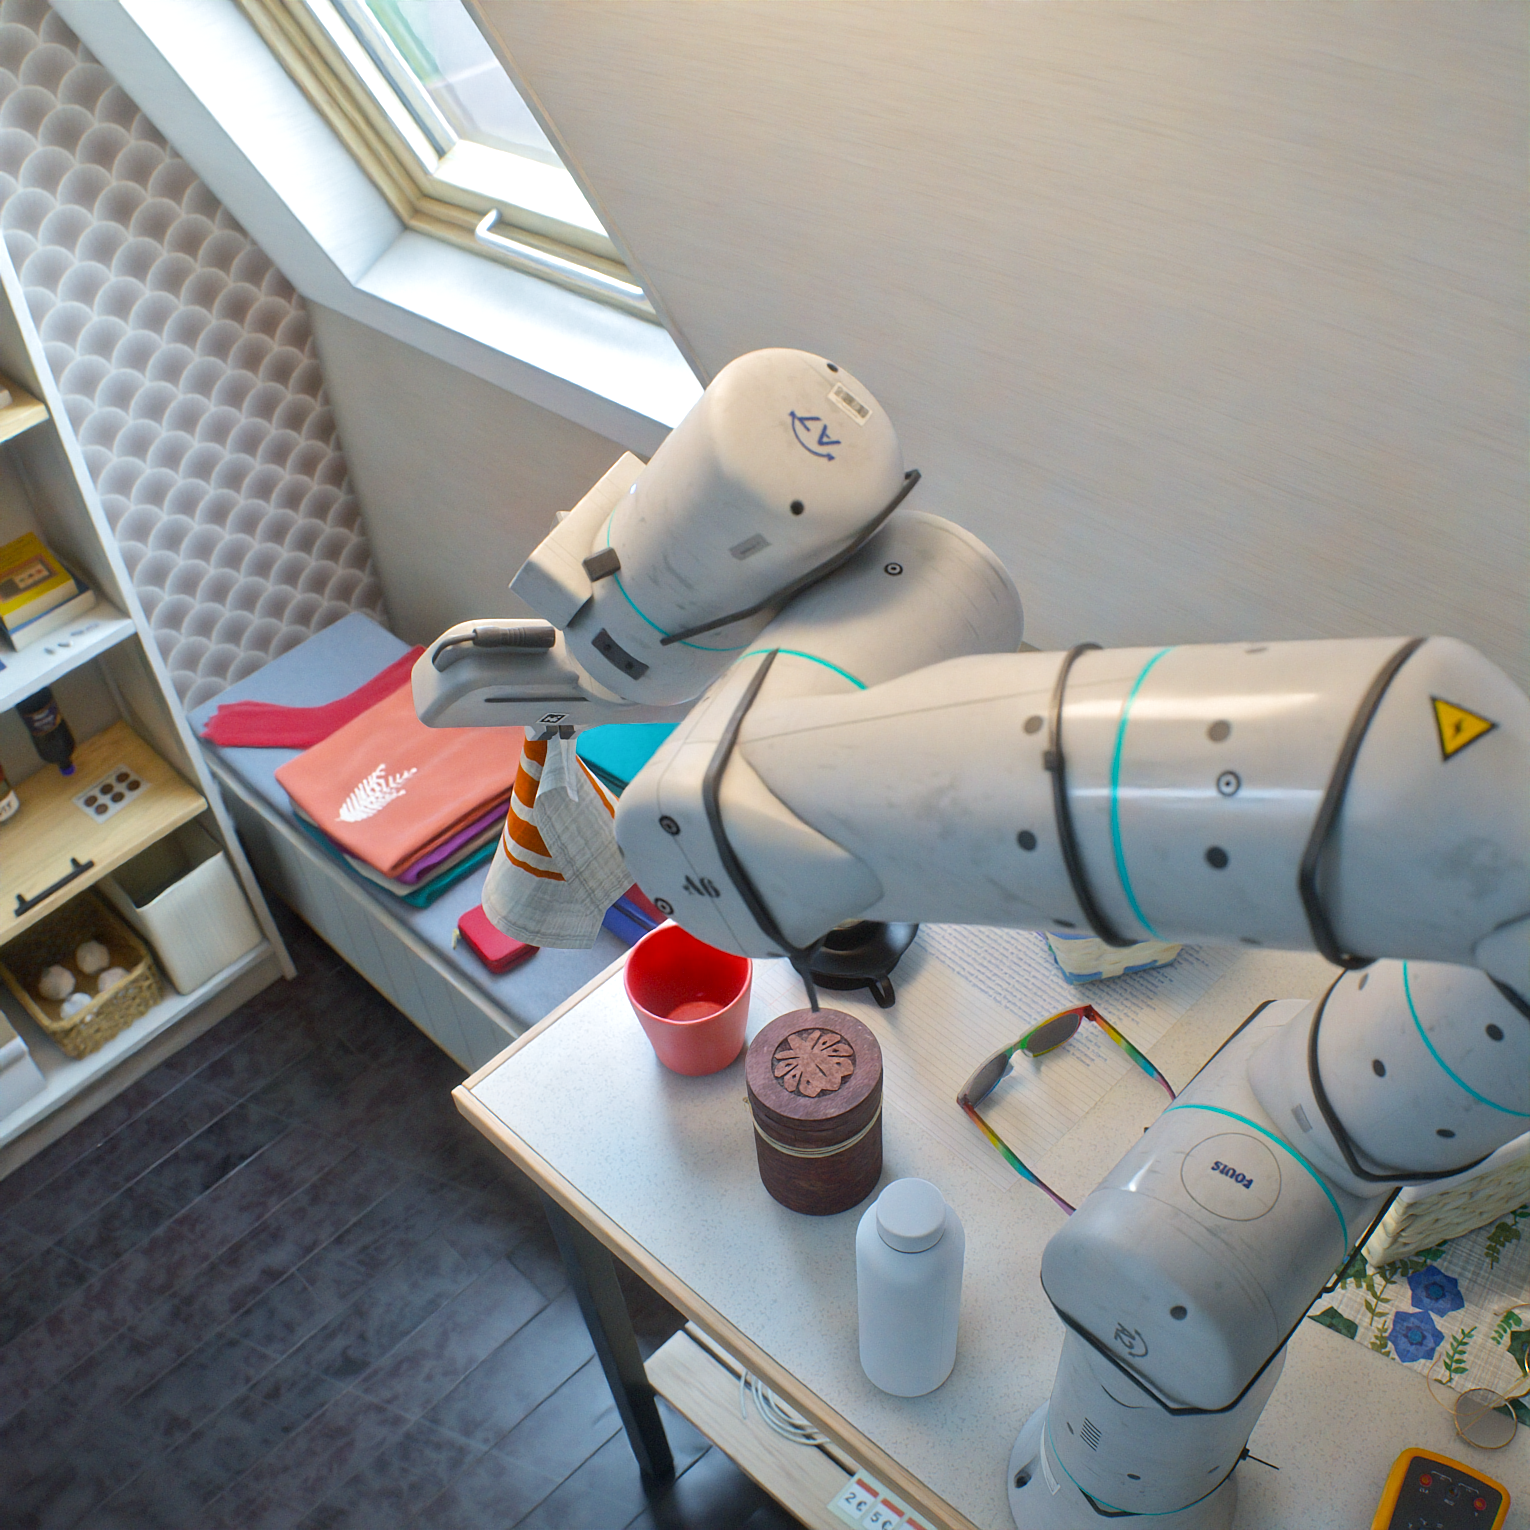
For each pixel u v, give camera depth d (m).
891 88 0.856
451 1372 1.962
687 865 0.607
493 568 2.296
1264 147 0.695
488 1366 1.967
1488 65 0.559
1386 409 0.809
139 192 1.984
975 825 0.520
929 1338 0.970
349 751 2.079
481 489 2.185
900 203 0.964
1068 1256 0.690
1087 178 0.812
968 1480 0.987
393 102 1.806
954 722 0.533
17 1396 1.940
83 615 1.969
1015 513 1.276
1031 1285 1.094
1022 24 0.731
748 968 1.213
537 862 0.980
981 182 0.883
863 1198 1.156
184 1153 2.240
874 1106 1.086
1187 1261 0.654
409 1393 1.941
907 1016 1.286
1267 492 0.974
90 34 1.766
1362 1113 0.614
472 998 1.914
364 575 2.625
